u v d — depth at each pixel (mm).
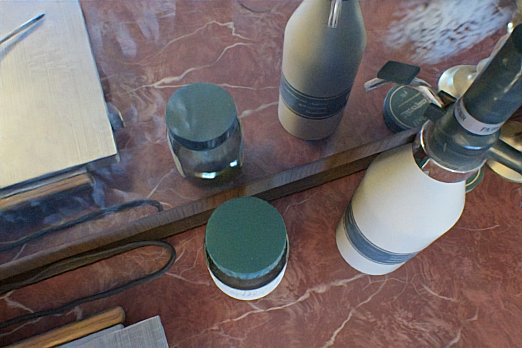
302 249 537
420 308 508
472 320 503
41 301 504
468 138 283
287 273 524
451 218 369
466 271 529
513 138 580
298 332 494
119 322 462
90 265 524
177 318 498
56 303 503
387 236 398
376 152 595
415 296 514
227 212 423
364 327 498
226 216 421
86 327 455
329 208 562
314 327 497
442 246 542
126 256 529
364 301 511
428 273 527
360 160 595
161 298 508
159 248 534
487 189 579
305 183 578
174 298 508
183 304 505
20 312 498
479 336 496
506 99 244
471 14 362
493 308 510
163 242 531
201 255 532
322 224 552
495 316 506
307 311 504
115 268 522
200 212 554
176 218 542
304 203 565
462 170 306
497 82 239
